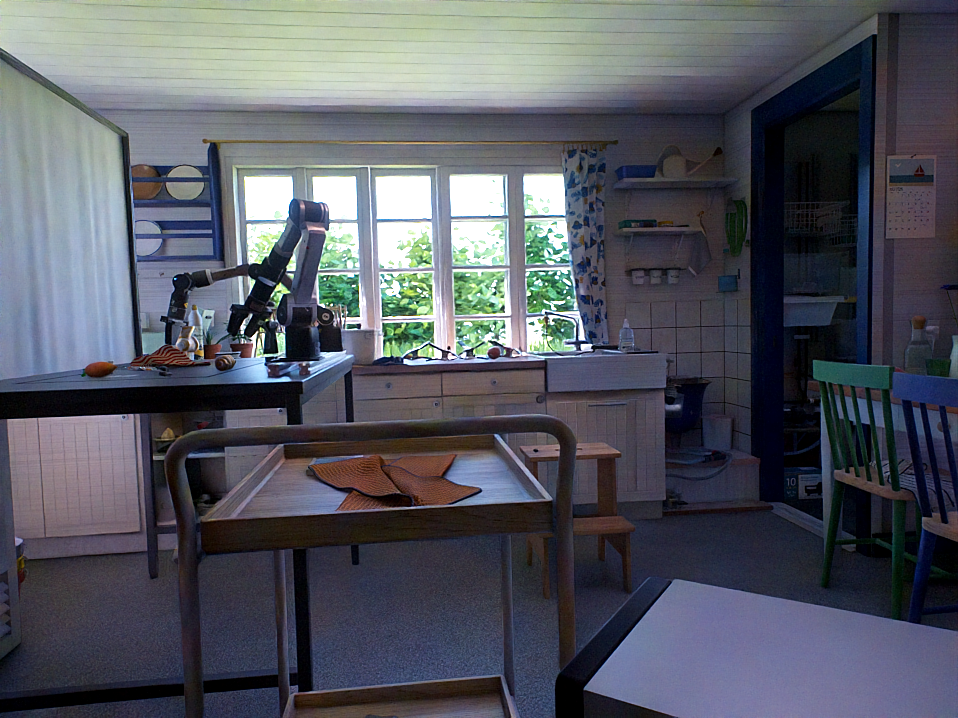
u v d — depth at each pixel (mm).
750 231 3666
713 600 916
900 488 2183
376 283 3828
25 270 2024
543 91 3456
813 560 2801
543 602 2448
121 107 3550
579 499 3315
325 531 846
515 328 3847
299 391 1537
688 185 3883
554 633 2205
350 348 3227
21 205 2017
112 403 1509
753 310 3657
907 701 674
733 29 2791
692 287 3990
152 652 2166
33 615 2487
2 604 2175
